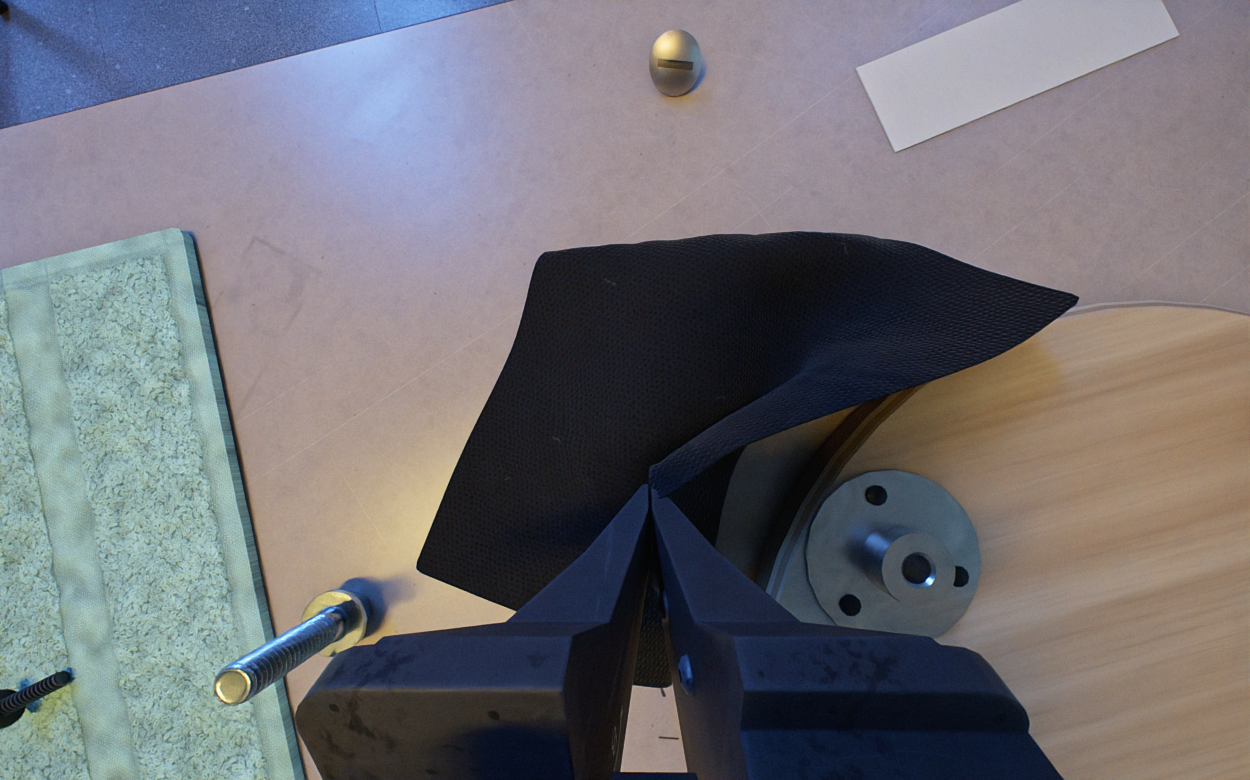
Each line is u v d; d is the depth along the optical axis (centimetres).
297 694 17.1
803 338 17.6
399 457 17.6
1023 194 18.1
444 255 18.1
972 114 18.3
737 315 16.4
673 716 16.9
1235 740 14.7
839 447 15.8
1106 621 14.9
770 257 16.5
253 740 16.6
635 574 9.2
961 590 14.9
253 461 17.6
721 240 16.6
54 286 17.6
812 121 18.4
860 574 14.8
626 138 18.4
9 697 16.0
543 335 17.4
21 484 17.2
